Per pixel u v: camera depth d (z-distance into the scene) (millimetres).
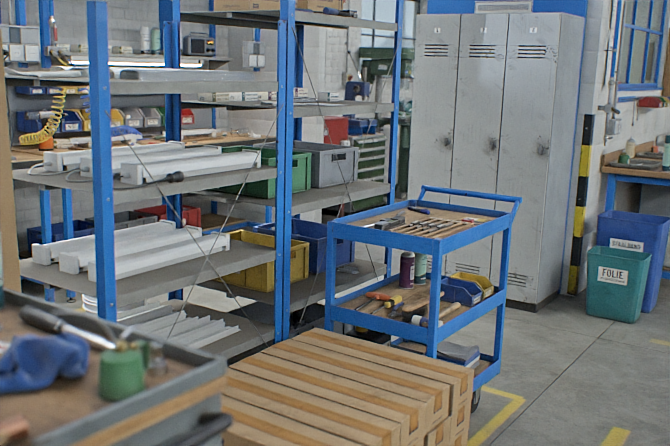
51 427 1189
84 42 5221
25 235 5051
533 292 4614
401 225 2969
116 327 1565
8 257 2146
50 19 4300
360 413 2191
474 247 4793
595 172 5033
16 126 4798
